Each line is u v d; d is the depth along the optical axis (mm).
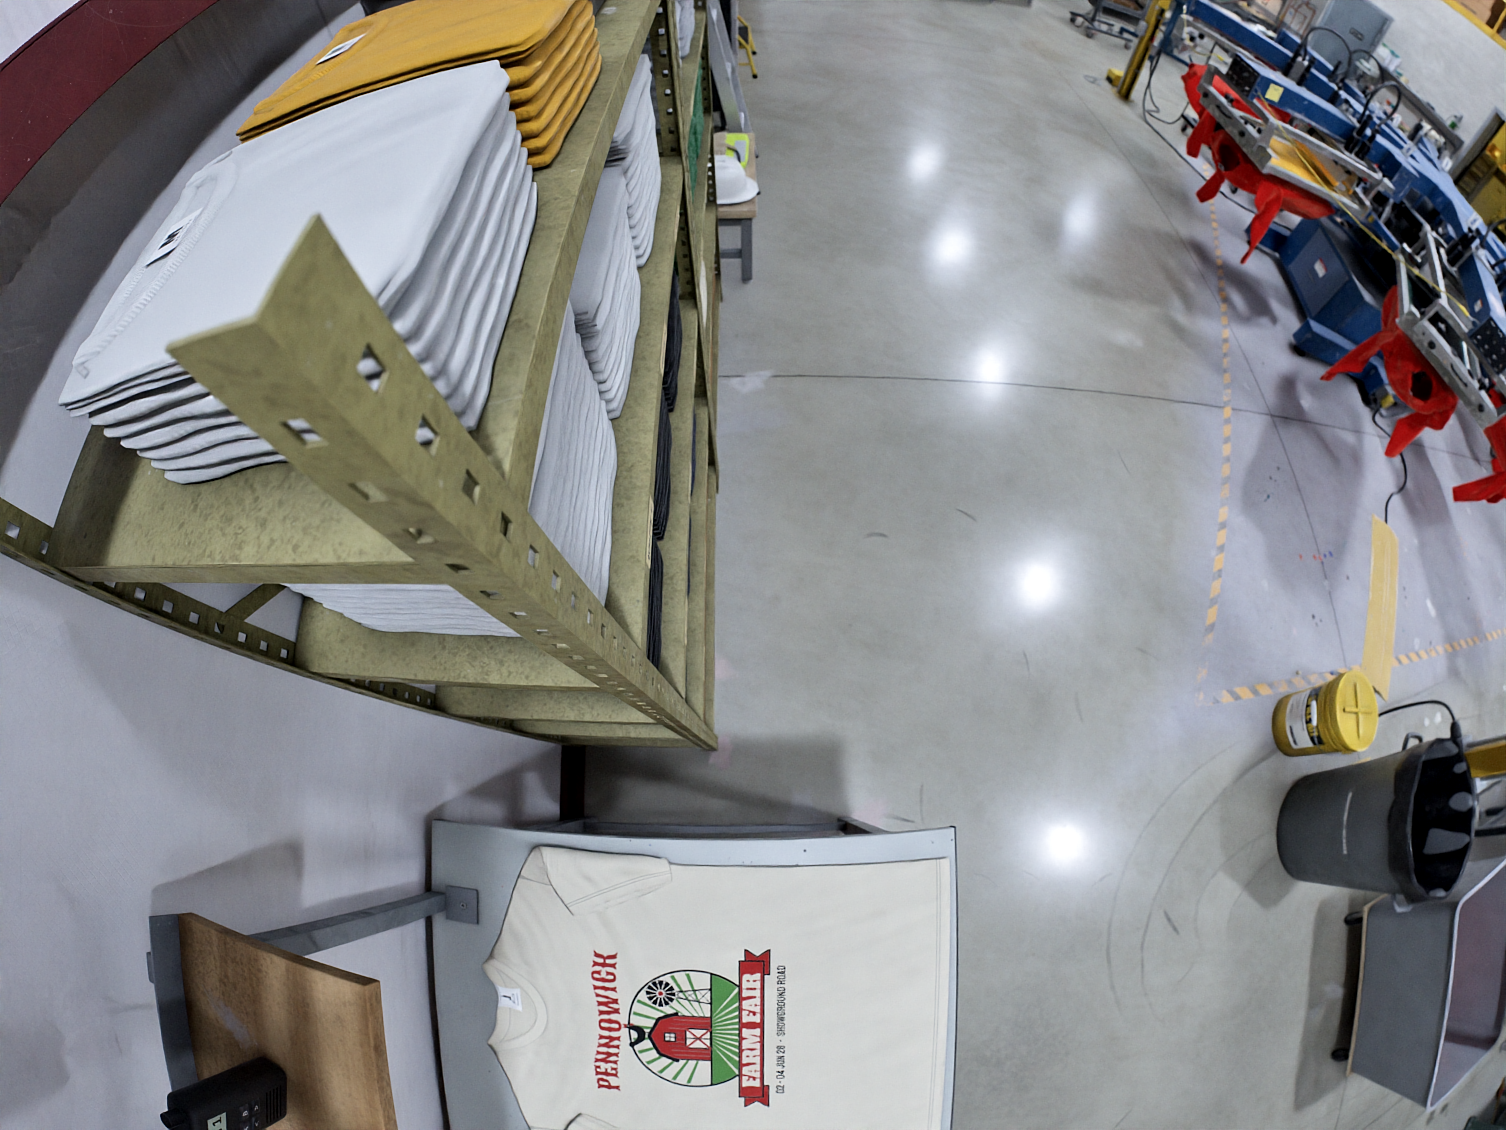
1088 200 2800
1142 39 2947
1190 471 2129
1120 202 2825
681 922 802
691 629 1383
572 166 352
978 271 2500
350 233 182
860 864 838
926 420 2182
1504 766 870
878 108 3080
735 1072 709
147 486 264
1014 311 2411
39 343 222
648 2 495
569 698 950
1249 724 1743
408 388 166
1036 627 1894
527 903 806
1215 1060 1270
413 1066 648
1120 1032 1370
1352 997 1254
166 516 256
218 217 202
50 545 250
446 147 203
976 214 2670
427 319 211
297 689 598
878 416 2185
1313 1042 1211
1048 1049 1374
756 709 1805
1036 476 2102
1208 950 1448
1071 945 1507
